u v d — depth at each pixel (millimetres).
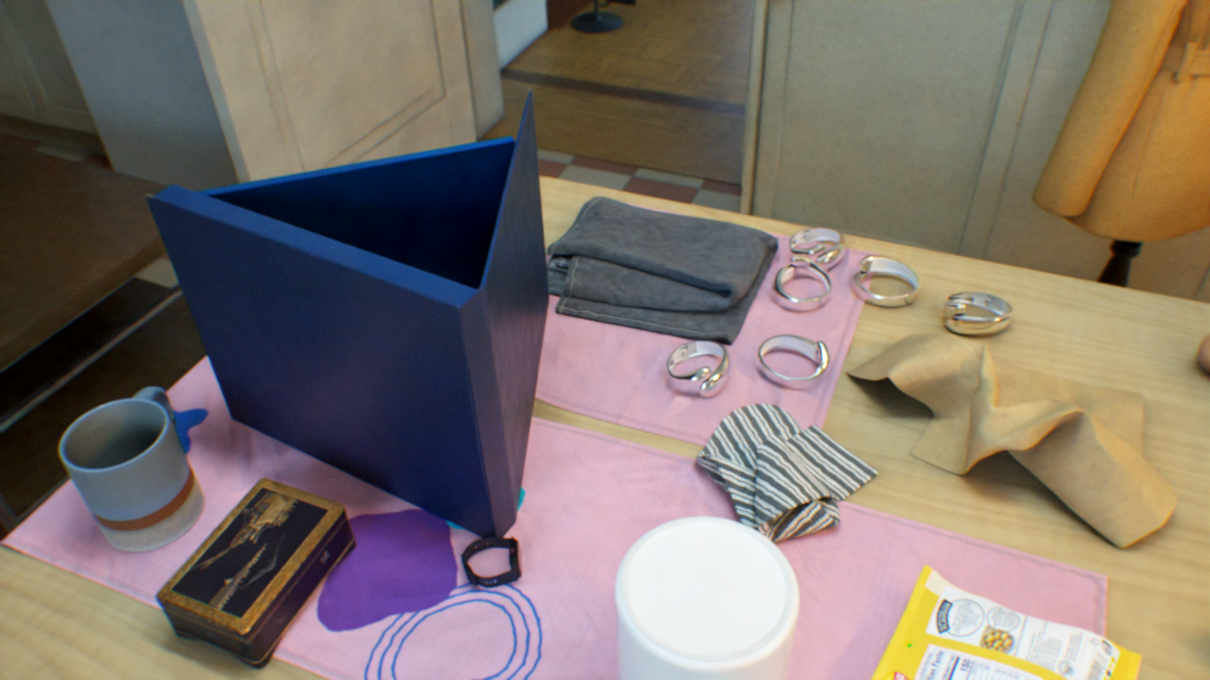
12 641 730
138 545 785
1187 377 917
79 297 1620
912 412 891
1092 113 1364
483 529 782
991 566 756
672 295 1004
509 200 751
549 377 942
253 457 870
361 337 709
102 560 786
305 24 2104
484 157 816
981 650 658
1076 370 929
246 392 860
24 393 1844
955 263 1070
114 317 2021
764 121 2089
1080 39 1732
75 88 2702
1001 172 1931
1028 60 1782
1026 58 1781
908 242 2137
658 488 828
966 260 1074
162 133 2489
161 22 2251
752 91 2031
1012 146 1892
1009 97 1836
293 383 805
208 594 699
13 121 2979
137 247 1716
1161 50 1293
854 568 758
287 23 2056
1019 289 1030
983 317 958
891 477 831
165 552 790
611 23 3553
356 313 694
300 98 2152
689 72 3242
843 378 930
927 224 2095
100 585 768
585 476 841
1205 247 1871
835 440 867
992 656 652
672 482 833
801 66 1988
